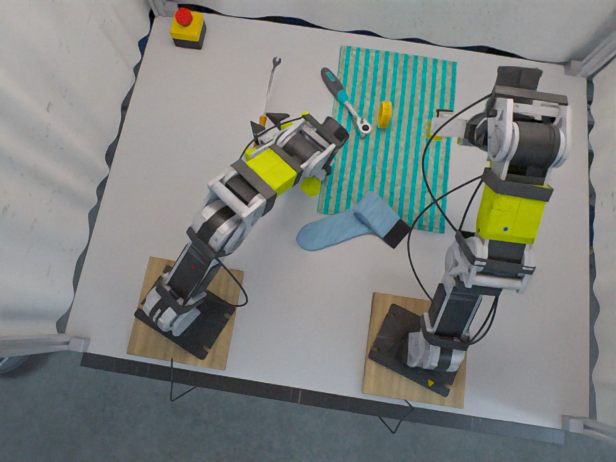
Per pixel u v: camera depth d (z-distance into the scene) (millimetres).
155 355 843
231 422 1610
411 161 960
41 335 770
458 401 828
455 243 602
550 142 469
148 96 997
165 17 1051
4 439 1584
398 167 956
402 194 941
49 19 697
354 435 1604
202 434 1599
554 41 963
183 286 700
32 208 722
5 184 658
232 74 1014
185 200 936
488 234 515
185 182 946
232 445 1591
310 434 1603
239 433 1601
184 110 989
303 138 704
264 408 1624
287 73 1016
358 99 997
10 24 603
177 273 699
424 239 921
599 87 995
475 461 1586
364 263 907
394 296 876
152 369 853
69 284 876
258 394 844
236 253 909
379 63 1021
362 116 986
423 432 1609
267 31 1044
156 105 992
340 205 933
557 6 874
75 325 869
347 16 997
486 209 519
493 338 872
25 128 677
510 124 475
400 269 905
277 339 867
